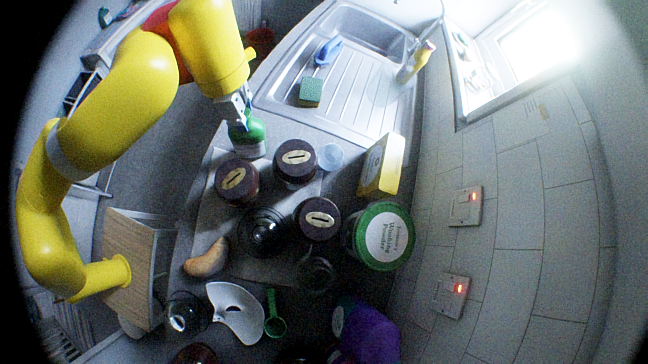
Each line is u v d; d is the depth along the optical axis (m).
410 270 0.470
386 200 0.537
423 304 0.377
